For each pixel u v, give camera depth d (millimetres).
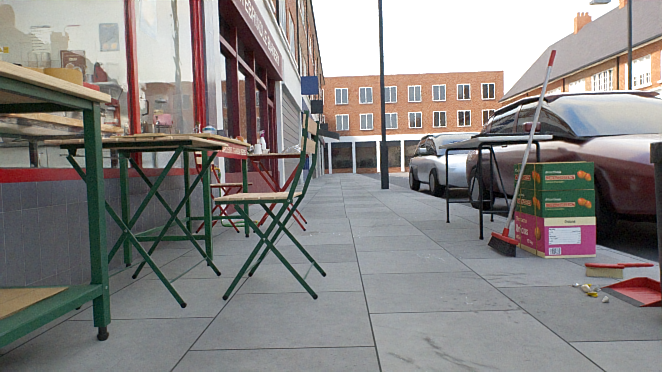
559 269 2201
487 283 1985
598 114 3977
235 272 2354
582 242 2448
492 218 4084
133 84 2912
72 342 1434
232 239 3498
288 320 1579
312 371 1176
